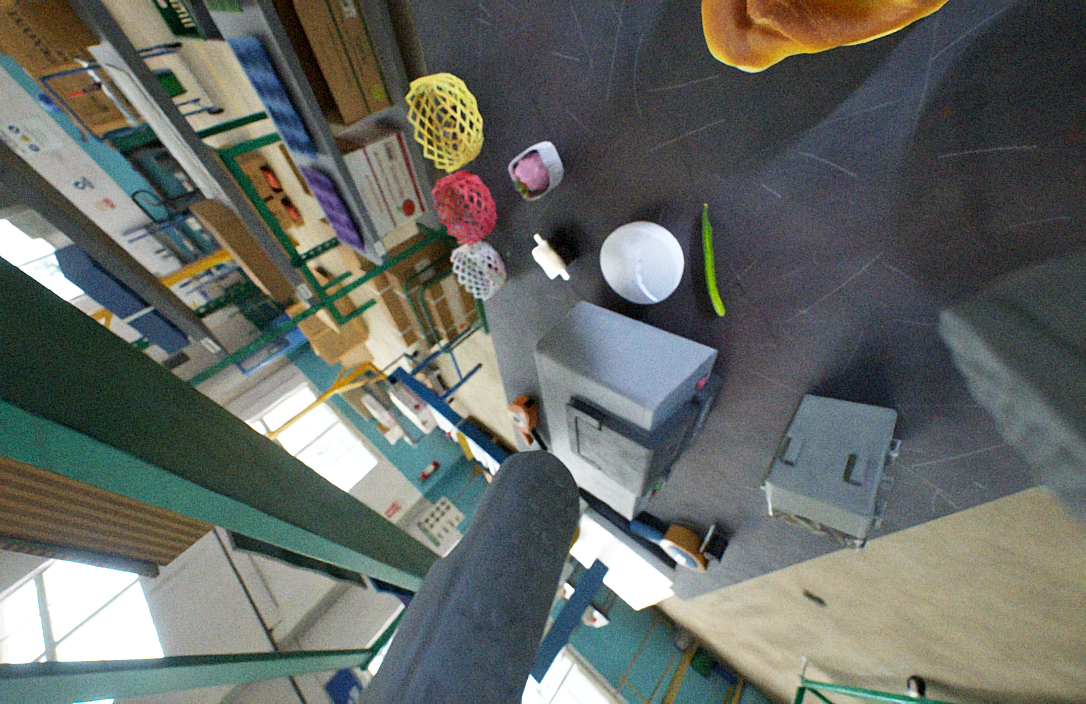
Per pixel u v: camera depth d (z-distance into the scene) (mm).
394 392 2844
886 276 299
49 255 6728
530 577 64
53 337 253
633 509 637
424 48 459
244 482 326
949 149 234
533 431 1098
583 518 1109
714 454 611
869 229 286
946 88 220
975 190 238
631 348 455
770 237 337
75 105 4343
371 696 50
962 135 227
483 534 63
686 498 777
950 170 240
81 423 199
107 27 907
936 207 255
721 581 947
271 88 1368
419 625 55
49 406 189
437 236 2016
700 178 344
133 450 220
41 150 6075
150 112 1139
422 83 424
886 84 234
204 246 8321
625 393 416
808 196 298
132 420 249
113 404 246
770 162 300
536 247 566
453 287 2363
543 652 1489
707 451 618
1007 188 229
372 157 1639
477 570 59
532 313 701
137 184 7083
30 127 5896
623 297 513
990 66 205
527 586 64
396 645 56
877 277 303
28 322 241
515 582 63
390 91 1562
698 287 422
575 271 543
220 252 5125
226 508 282
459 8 393
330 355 5562
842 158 270
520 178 434
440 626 52
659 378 415
